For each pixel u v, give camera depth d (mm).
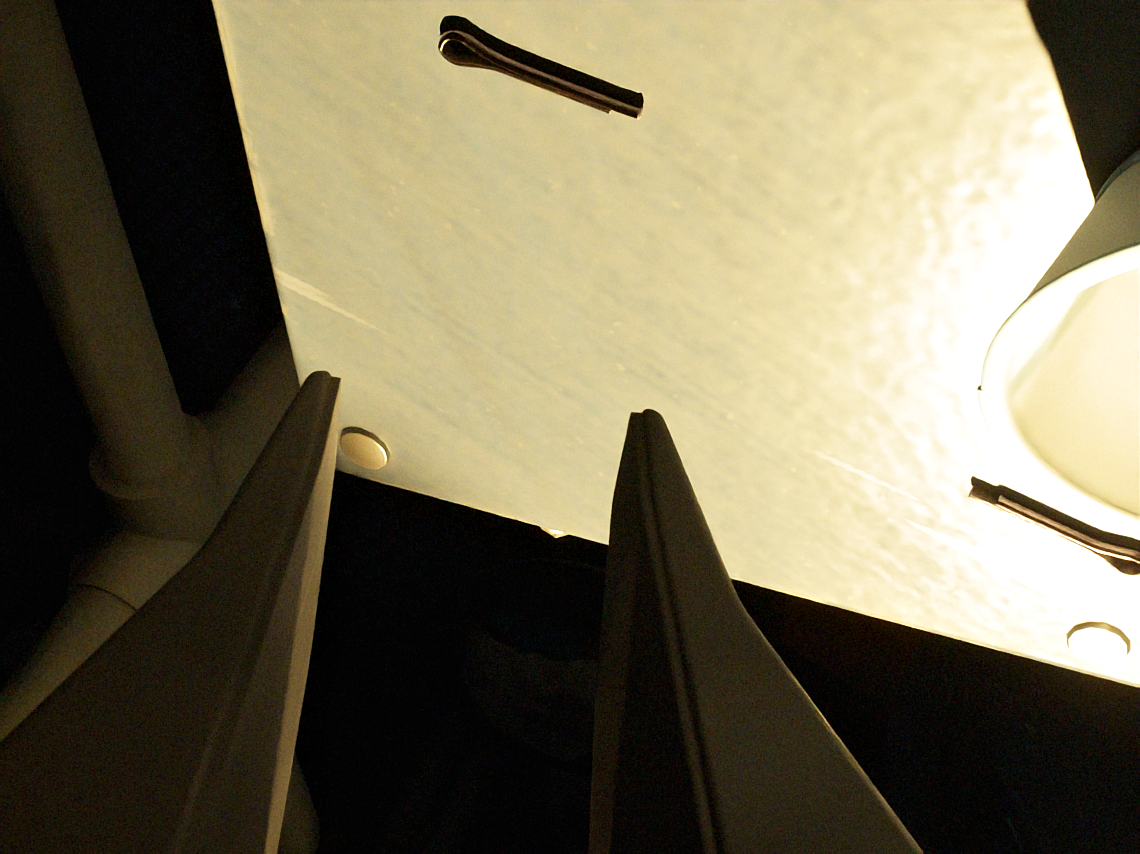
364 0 242
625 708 126
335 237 286
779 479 289
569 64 237
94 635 676
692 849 99
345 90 258
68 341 626
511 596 1502
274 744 121
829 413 271
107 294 609
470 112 251
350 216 280
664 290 265
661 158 243
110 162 1623
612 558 140
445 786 1979
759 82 226
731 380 275
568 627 1463
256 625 107
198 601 107
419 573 1994
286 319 311
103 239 593
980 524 278
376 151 266
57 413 1955
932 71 213
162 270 1727
